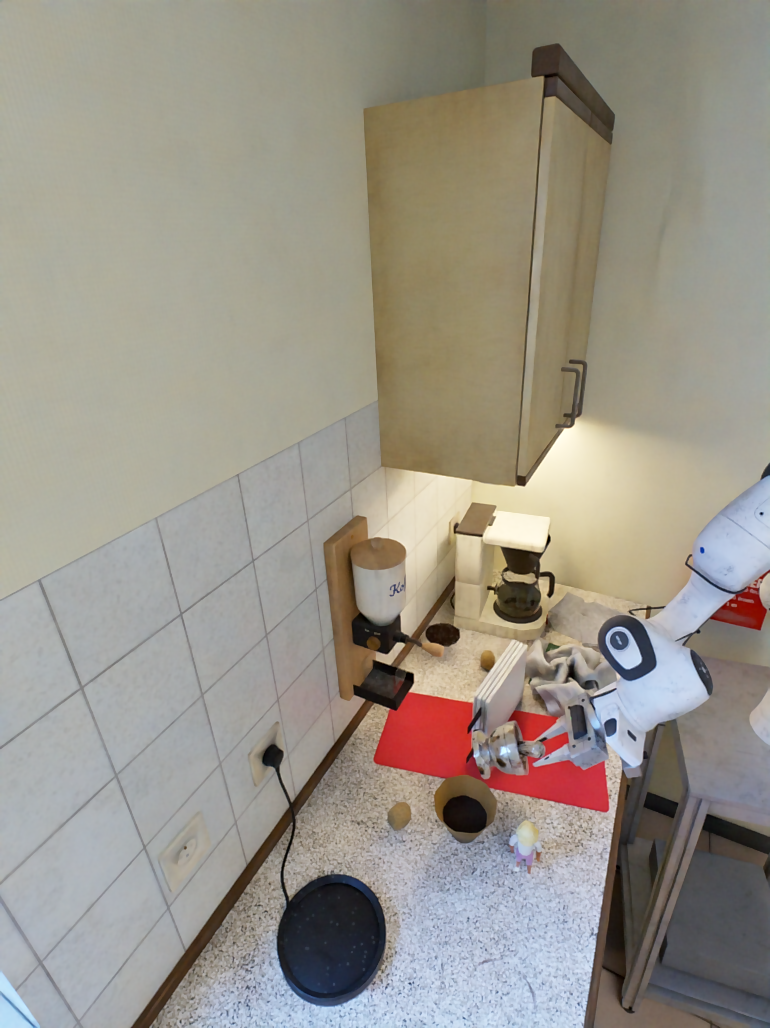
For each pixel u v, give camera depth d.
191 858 0.829
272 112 0.722
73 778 0.627
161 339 0.629
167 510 0.681
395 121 0.884
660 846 1.632
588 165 1.052
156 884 0.782
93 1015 0.718
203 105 0.625
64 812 0.624
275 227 0.765
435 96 0.842
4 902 0.577
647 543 1.601
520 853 0.944
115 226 0.556
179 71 0.590
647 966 1.363
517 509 1.760
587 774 1.143
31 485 0.527
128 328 0.589
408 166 0.903
